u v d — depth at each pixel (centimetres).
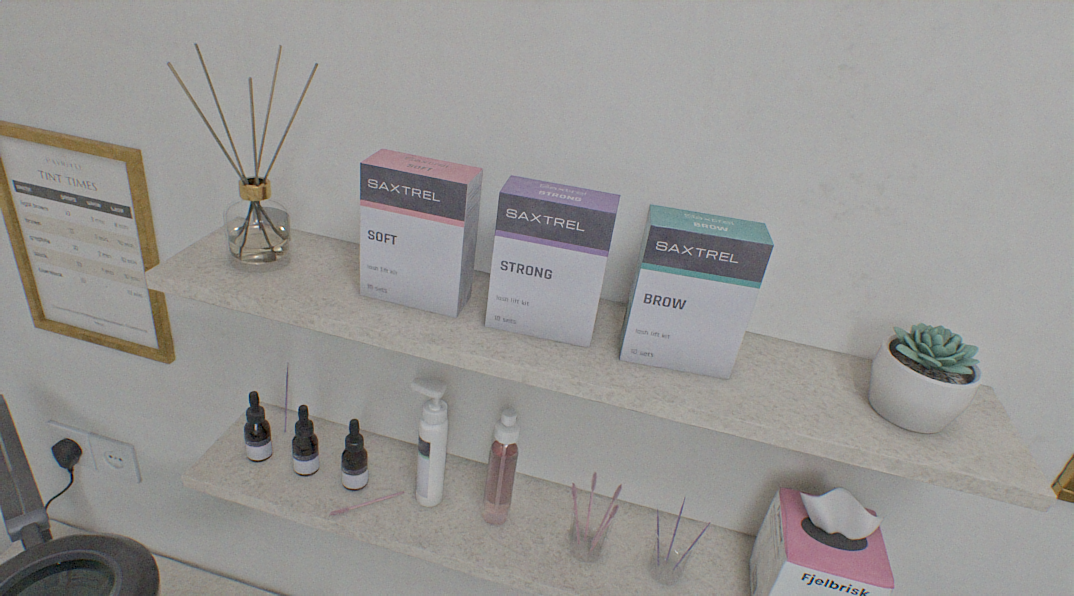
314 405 99.1
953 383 62.5
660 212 63.7
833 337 74.3
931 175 64.2
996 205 64.0
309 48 73.9
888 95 62.0
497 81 70.5
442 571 109.5
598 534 87.1
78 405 113.4
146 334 100.1
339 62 73.8
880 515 83.5
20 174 91.8
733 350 66.0
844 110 63.5
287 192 83.2
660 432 86.0
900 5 58.5
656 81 66.5
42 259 98.3
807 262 71.1
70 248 95.8
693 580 82.5
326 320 69.1
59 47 81.7
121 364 105.7
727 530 90.1
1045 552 80.1
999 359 70.8
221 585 122.5
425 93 73.0
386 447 96.3
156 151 85.2
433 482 85.6
